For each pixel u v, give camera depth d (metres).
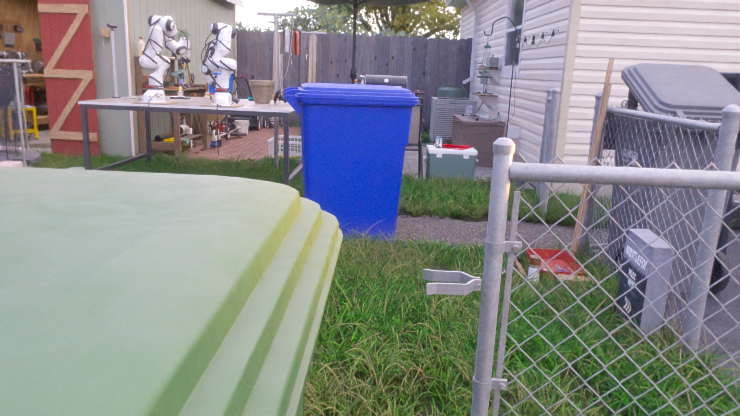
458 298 2.822
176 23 7.947
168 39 5.138
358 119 3.711
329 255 0.598
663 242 2.555
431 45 11.047
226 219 0.499
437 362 2.300
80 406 0.231
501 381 1.187
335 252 0.649
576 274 3.349
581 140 5.440
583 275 3.350
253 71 11.248
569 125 5.410
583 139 5.437
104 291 0.329
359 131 3.734
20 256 0.376
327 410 2.019
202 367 0.308
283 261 0.494
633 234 2.722
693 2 5.131
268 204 0.582
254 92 5.408
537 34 6.295
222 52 4.812
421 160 5.985
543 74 6.027
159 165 6.404
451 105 10.305
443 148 6.168
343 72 11.208
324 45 11.101
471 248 3.798
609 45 5.246
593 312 2.705
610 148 3.764
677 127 2.940
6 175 0.628
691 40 5.207
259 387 0.335
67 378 0.243
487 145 7.410
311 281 0.505
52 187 0.579
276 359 0.368
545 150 5.057
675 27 5.184
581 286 3.181
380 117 3.728
